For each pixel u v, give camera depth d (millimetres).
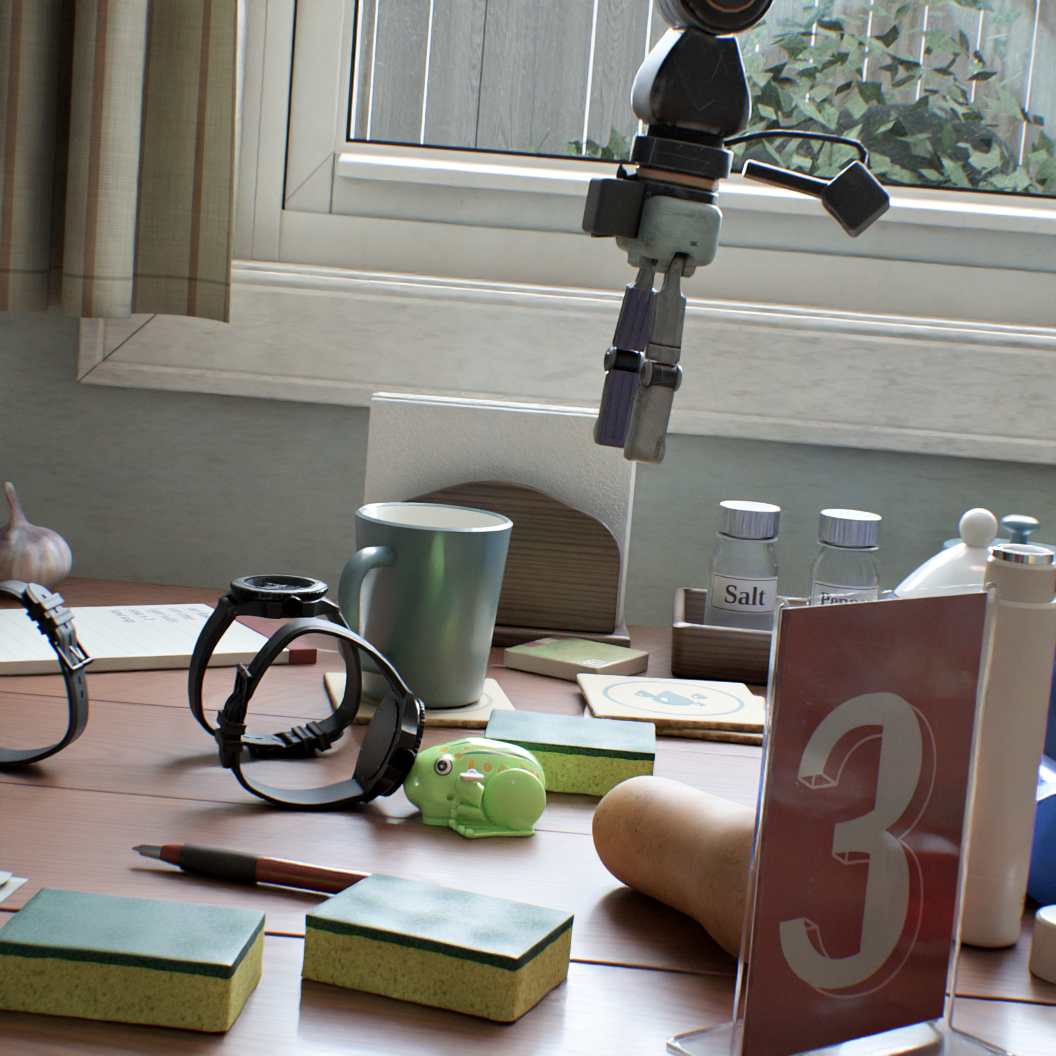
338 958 772
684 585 1526
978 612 754
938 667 745
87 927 742
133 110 1344
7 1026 715
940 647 744
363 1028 737
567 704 1213
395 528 1134
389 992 765
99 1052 700
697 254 1005
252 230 1561
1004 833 857
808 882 722
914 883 756
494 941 760
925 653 740
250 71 1544
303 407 1517
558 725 1066
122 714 1116
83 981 726
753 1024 716
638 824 870
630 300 1048
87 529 1535
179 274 1444
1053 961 834
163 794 984
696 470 1513
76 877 864
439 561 1134
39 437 1526
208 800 981
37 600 989
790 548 1519
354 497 1525
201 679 1039
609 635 1346
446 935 762
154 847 883
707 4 989
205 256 1434
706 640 1294
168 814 955
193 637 1265
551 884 903
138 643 1239
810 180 1019
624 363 1058
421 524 1206
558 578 1343
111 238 1344
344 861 911
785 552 1519
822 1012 737
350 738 1105
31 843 901
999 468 1505
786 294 1558
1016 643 846
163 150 1428
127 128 1341
